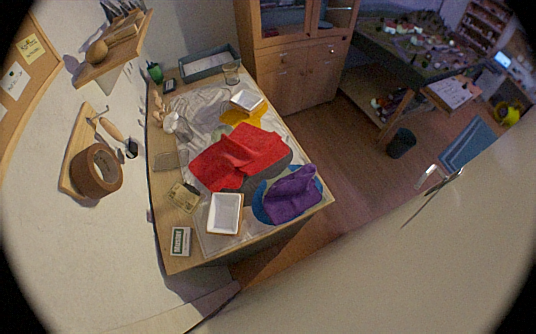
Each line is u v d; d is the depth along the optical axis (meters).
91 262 0.215
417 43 1.238
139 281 0.316
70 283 0.150
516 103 1.602
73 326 0.111
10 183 0.106
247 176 0.583
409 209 0.456
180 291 0.457
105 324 0.166
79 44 0.319
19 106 0.130
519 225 0.061
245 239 0.479
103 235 0.278
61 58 0.234
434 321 0.066
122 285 0.260
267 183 0.569
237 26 1.197
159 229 0.491
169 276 0.448
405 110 1.620
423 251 0.172
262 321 0.265
